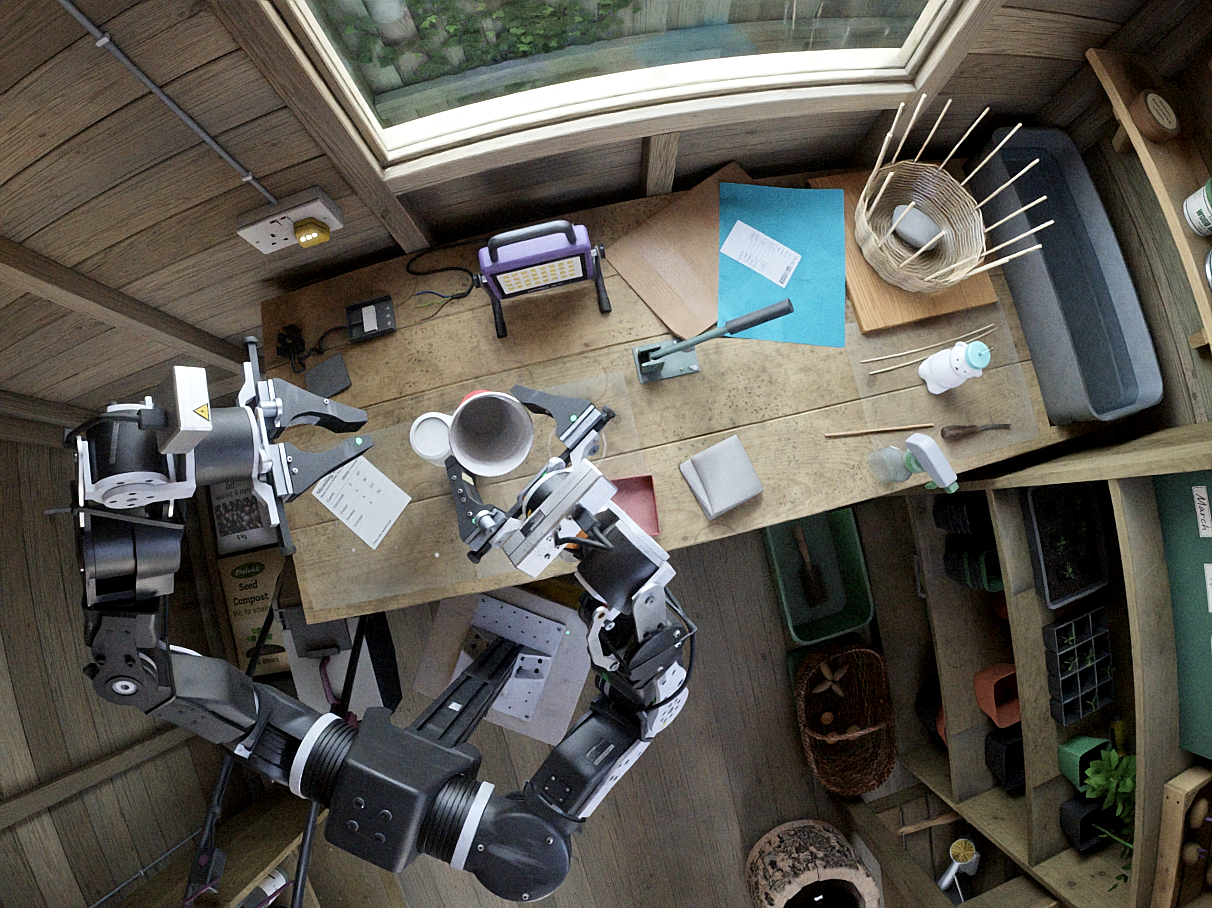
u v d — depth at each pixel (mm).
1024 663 925
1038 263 826
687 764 1676
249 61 483
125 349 993
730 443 877
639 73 739
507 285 824
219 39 437
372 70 1376
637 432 909
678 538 893
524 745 1683
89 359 967
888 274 879
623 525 443
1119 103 597
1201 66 541
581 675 1248
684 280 928
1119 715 885
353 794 493
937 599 1271
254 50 433
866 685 1661
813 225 930
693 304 923
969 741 1234
